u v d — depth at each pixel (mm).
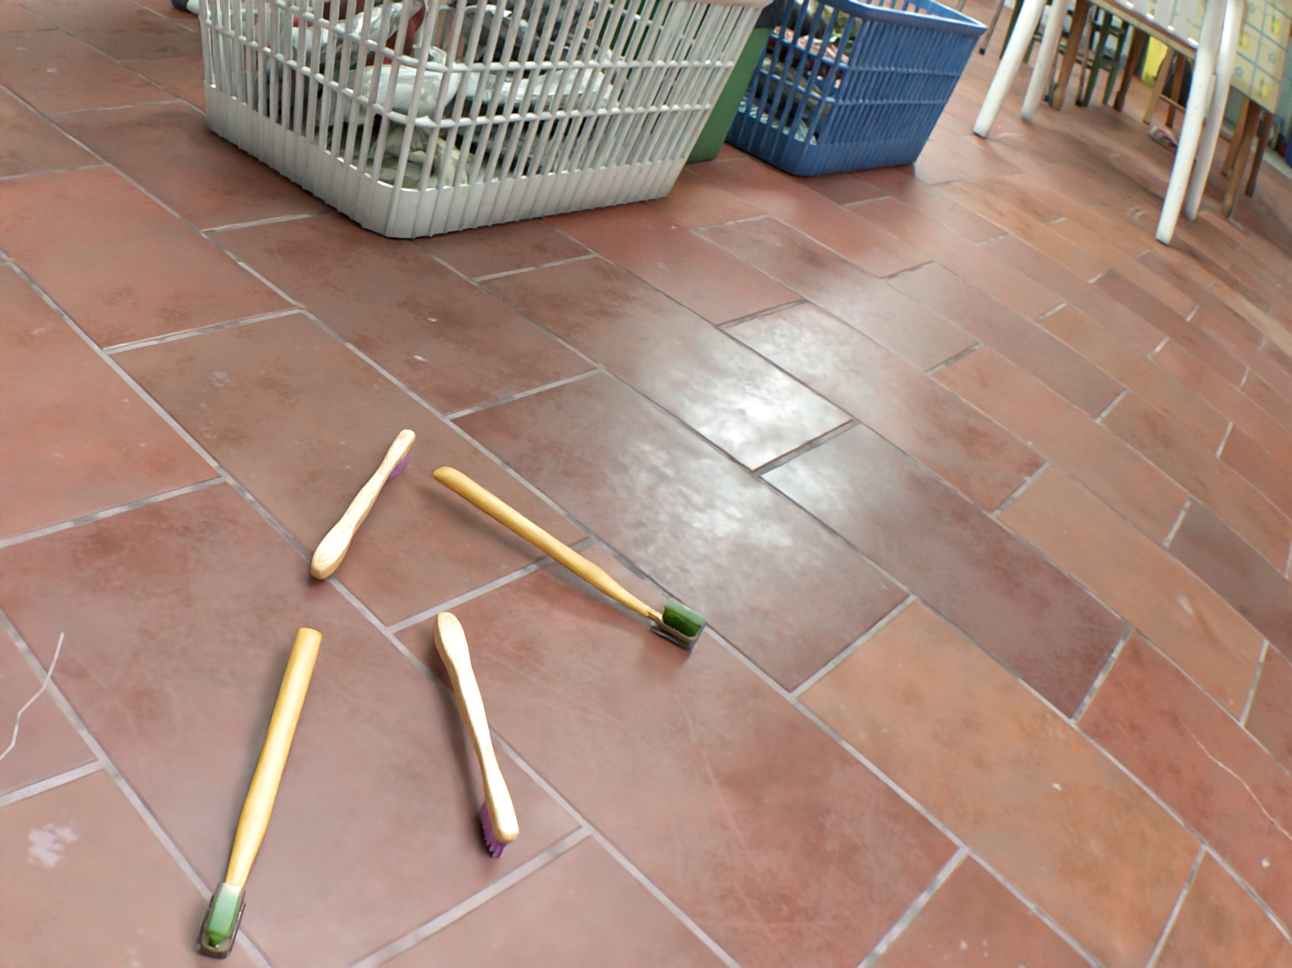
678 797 543
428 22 898
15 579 622
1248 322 1457
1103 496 854
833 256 1213
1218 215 2202
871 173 1545
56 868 473
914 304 1139
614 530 727
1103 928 458
